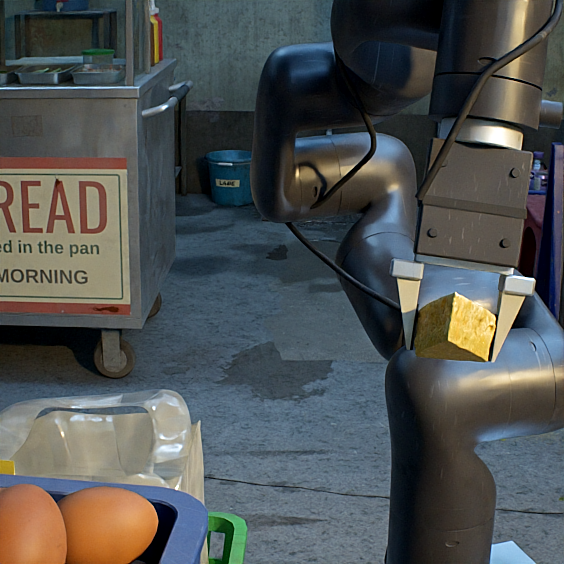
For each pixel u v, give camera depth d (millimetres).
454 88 724
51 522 445
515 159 730
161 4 5325
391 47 928
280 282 4162
